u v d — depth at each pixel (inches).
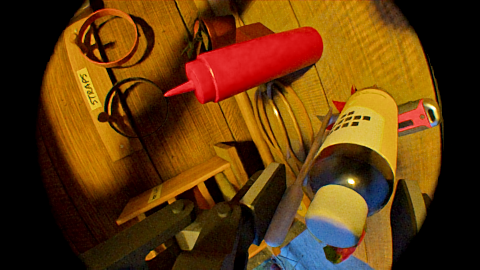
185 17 18.13
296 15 9.41
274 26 11.30
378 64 6.89
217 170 14.57
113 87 14.37
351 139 3.18
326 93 10.11
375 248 11.20
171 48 17.73
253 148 21.13
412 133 6.70
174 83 17.92
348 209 2.38
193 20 18.44
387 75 6.75
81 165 15.00
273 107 14.65
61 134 14.31
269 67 7.76
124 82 15.14
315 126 12.14
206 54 7.00
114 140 15.45
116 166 16.13
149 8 16.81
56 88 13.99
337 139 3.40
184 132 18.35
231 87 7.31
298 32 8.37
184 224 2.49
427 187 6.65
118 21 15.81
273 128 17.31
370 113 3.85
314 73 10.26
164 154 17.70
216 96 7.40
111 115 15.33
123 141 15.73
